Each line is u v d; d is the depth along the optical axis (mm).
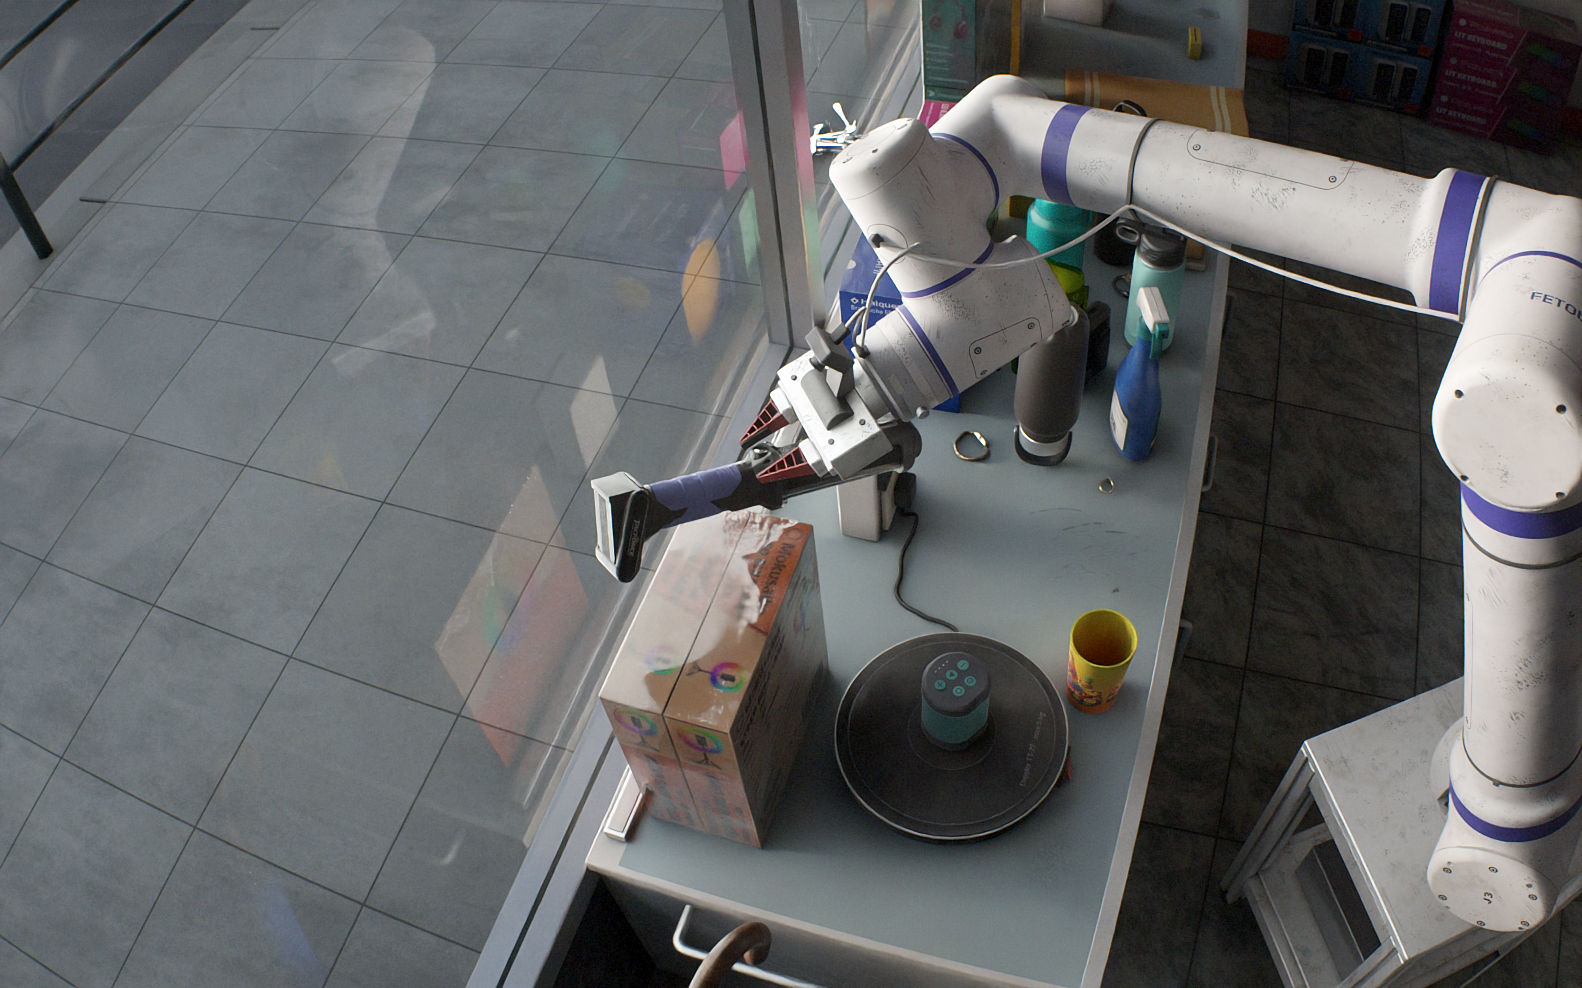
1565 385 705
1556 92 2805
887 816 1370
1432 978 1557
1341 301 2650
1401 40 2935
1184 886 1854
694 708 1197
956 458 1750
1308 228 961
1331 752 1423
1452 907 1137
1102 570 1606
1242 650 2118
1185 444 1727
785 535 1320
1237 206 998
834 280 2053
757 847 1404
